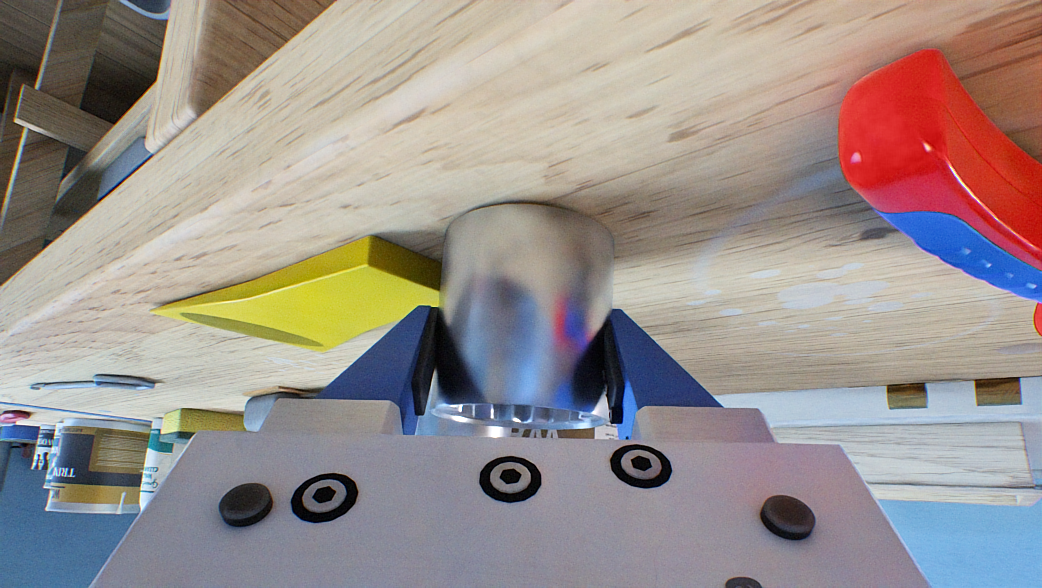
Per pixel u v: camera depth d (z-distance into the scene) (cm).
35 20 113.1
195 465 7.8
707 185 11.8
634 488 7.5
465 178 12.1
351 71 11.1
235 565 6.5
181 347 30.1
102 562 154.9
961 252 9.6
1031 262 9.8
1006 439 39.2
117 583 6.3
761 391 32.0
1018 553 82.9
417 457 7.9
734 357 25.2
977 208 8.5
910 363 24.4
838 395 33.3
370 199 13.3
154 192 17.8
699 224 13.5
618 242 14.7
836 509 7.3
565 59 8.7
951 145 7.8
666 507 7.3
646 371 11.6
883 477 43.1
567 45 8.4
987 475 39.3
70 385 44.4
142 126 88.7
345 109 11.0
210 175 15.0
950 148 7.8
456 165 11.7
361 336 25.6
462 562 6.6
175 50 18.3
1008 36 7.8
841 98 9.1
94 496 75.9
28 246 100.9
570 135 10.5
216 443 8.1
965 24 7.6
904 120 7.6
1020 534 83.1
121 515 159.0
